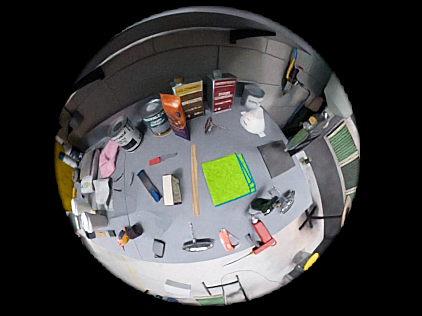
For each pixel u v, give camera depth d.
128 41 0.070
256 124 0.366
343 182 0.452
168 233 0.241
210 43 0.215
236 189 0.292
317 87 0.398
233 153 0.347
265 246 0.189
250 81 0.414
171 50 0.211
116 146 0.372
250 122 0.374
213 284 0.525
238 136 0.385
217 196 0.283
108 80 0.189
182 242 0.229
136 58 0.181
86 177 0.261
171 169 0.333
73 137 0.241
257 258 0.707
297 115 0.838
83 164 0.275
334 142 0.640
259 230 0.218
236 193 0.288
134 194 0.292
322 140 0.869
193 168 0.331
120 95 0.287
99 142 0.408
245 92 0.399
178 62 0.270
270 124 0.417
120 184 0.304
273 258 0.655
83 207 0.175
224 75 0.299
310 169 1.186
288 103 0.629
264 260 0.669
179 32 0.145
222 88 0.322
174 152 0.360
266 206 0.196
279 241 0.777
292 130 1.223
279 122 0.907
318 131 0.149
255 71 0.361
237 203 0.282
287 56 0.231
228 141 0.376
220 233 0.235
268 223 0.244
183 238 0.236
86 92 0.146
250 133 0.392
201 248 0.200
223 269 0.672
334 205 0.546
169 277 0.564
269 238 0.200
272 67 0.326
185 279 0.571
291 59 0.241
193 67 0.310
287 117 0.842
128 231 0.198
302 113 0.813
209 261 0.746
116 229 0.218
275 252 0.702
